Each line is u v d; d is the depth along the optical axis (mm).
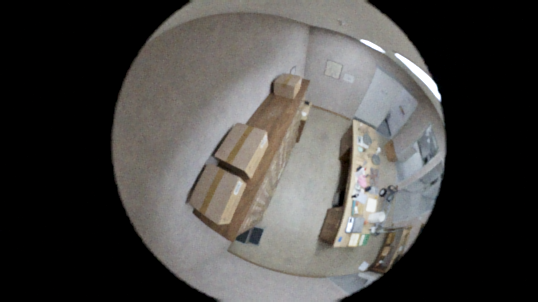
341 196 2193
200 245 681
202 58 370
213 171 614
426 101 949
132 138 160
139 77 108
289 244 1708
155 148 299
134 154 177
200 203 502
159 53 141
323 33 1750
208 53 384
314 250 1595
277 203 2196
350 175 1742
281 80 1172
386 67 1538
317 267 1319
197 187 551
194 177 603
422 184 1267
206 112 568
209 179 586
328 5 155
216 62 467
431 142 1882
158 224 261
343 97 3018
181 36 182
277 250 1630
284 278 1036
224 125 773
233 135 757
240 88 781
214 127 679
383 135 3250
